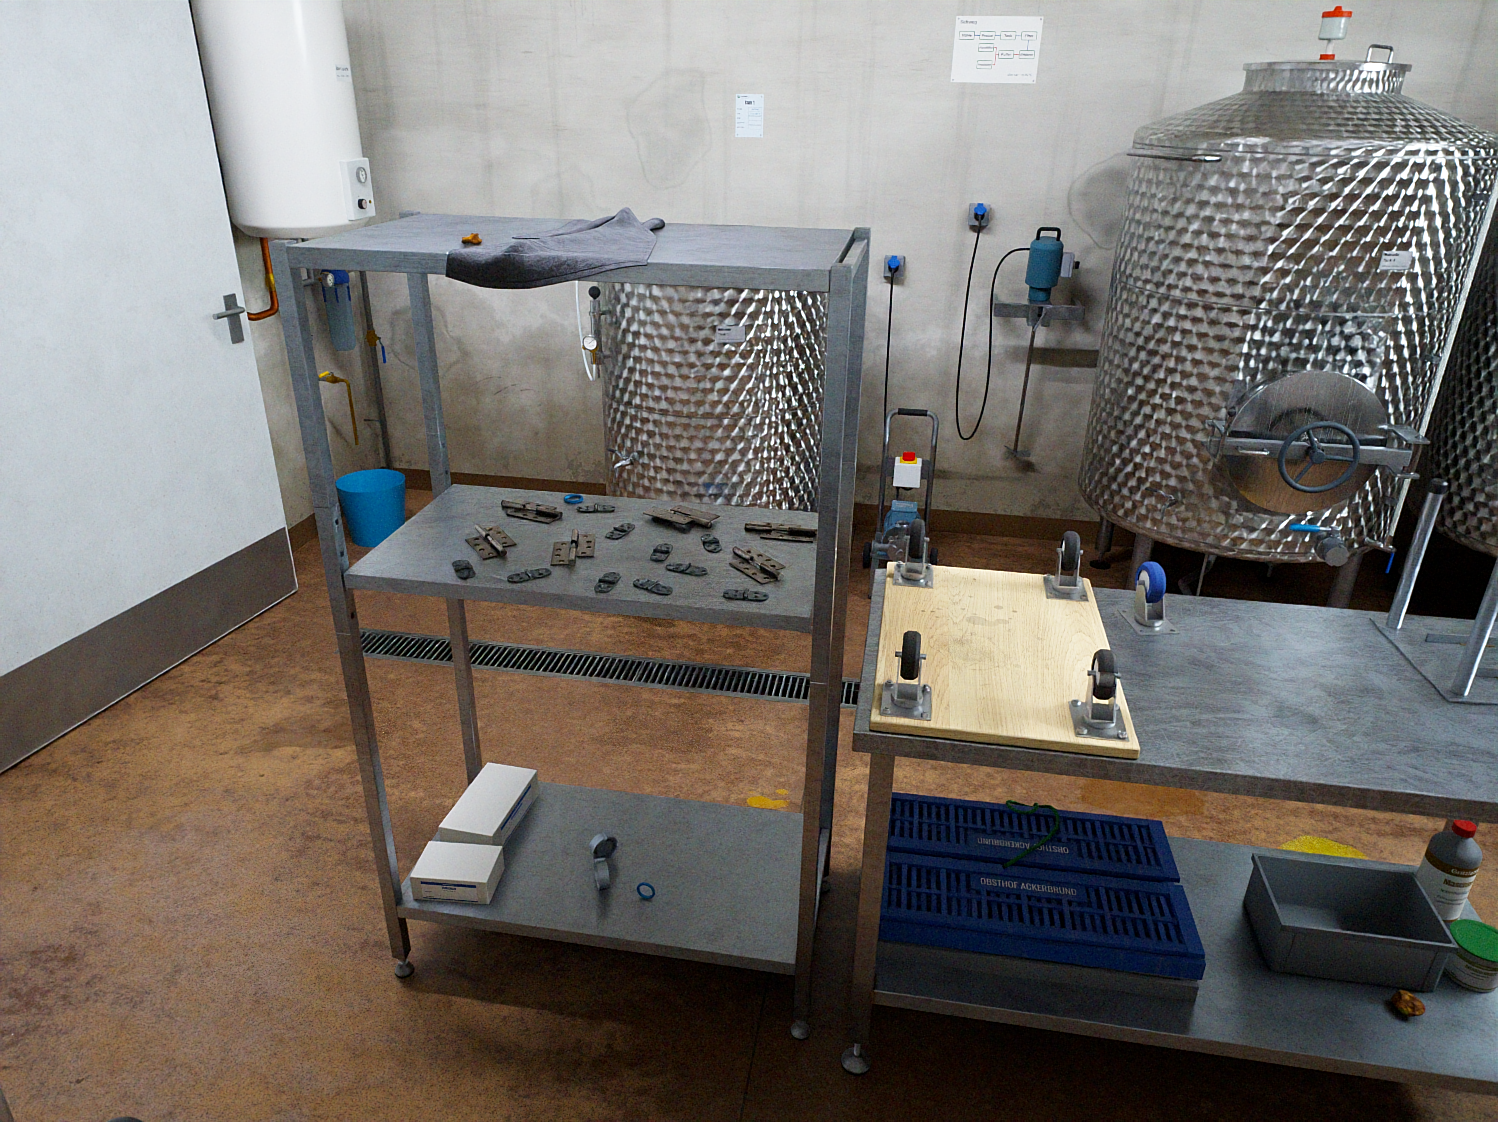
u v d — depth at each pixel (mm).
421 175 4168
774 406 3350
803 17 3695
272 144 3263
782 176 3932
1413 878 2011
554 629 3575
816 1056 2018
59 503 2827
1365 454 2844
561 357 4389
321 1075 1963
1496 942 1910
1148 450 3251
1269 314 2898
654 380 3312
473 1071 1976
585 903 2108
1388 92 2895
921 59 3686
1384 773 1549
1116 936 1884
